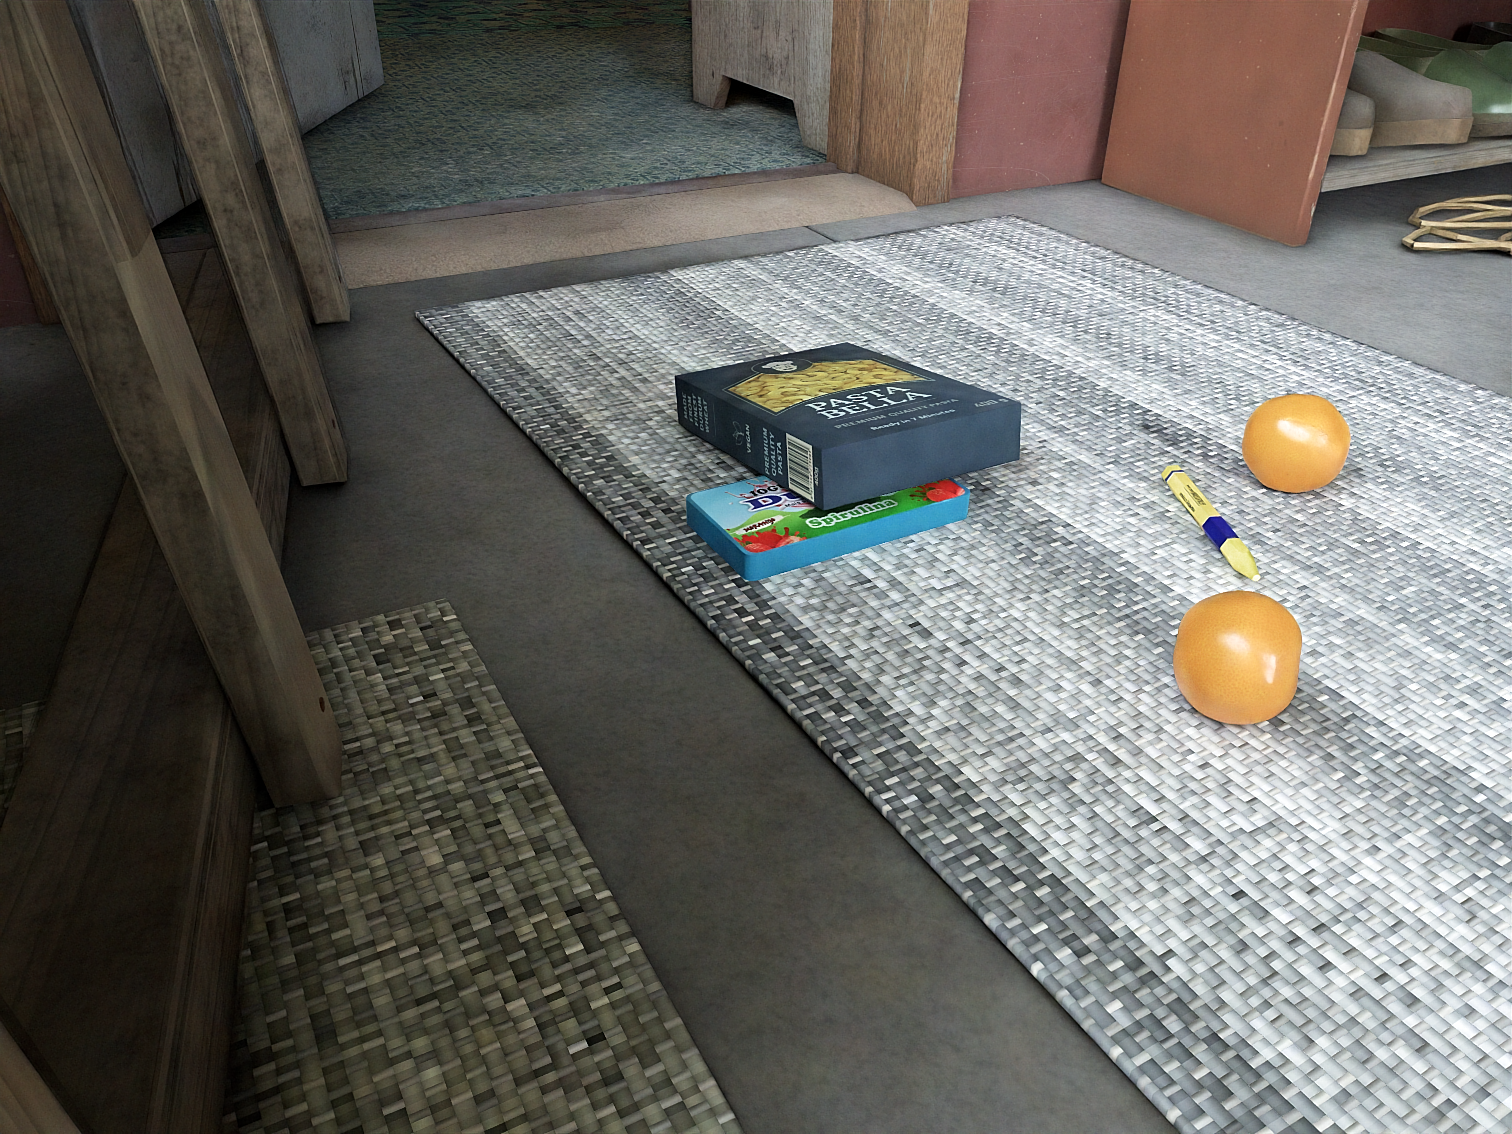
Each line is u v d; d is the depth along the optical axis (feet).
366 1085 1.218
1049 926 1.408
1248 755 1.677
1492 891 1.465
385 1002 1.304
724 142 4.978
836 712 1.746
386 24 7.845
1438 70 4.284
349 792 1.588
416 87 5.943
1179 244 3.861
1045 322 3.170
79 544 2.158
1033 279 3.478
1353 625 1.960
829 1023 1.309
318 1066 1.236
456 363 2.916
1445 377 2.881
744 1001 1.333
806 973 1.367
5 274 3.022
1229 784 1.625
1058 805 1.585
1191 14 3.971
